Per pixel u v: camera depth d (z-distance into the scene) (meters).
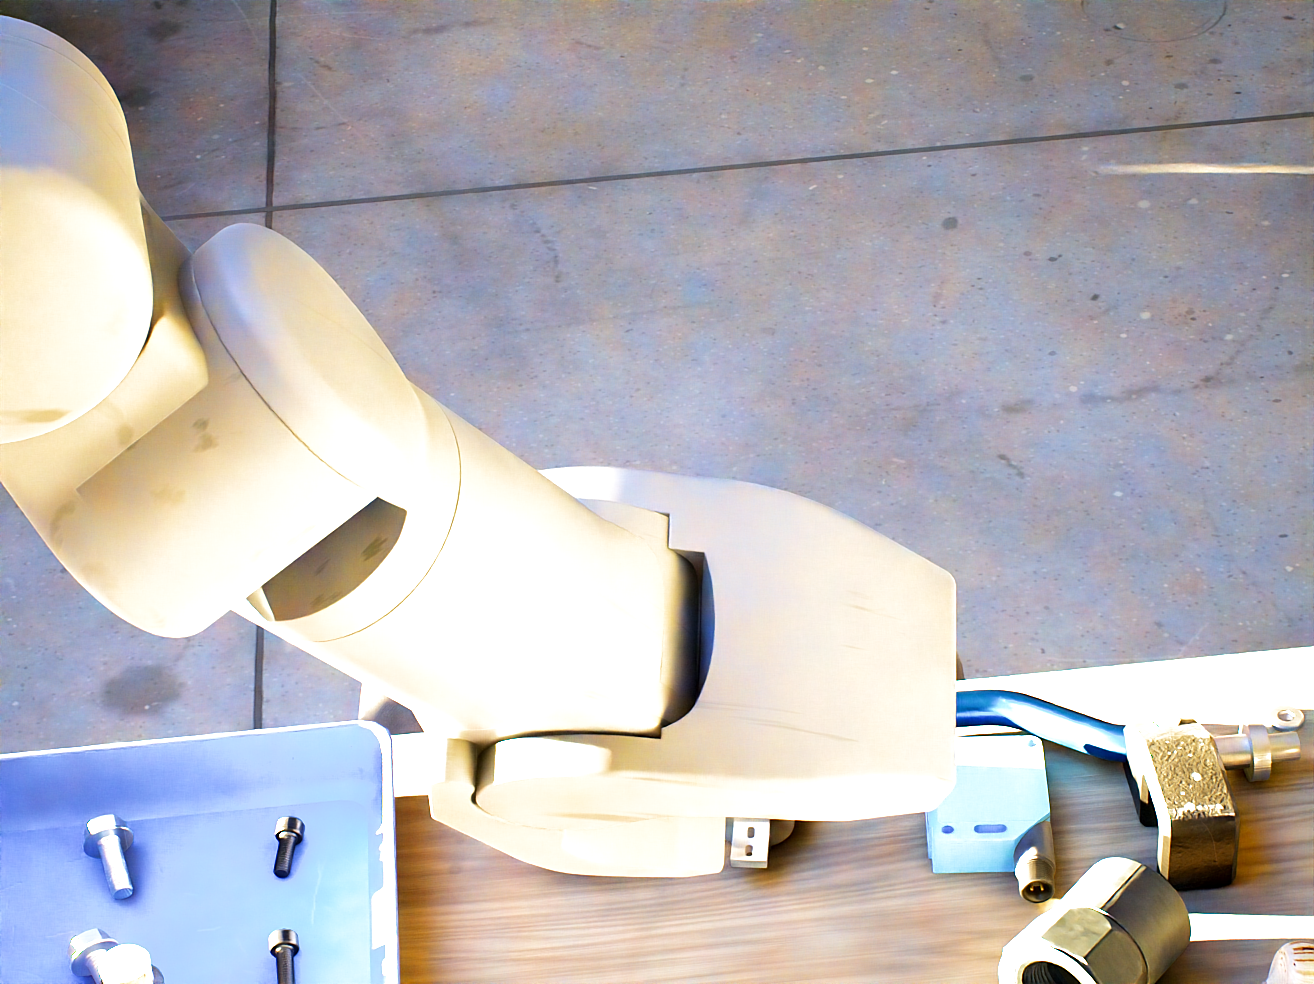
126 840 1.101
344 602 0.689
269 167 3.014
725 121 3.035
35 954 1.070
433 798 0.779
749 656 0.775
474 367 2.730
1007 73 3.078
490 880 1.091
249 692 2.403
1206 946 1.048
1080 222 2.859
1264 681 1.151
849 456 2.599
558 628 0.737
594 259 2.855
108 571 0.657
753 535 0.788
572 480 0.790
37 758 1.111
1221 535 2.490
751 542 0.787
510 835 0.805
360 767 1.123
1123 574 2.458
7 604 2.505
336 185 2.981
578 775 0.758
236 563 0.663
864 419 2.638
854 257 2.834
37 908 1.088
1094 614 2.421
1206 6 3.161
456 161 3.003
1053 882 1.061
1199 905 1.063
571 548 0.740
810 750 0.771
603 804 0.778
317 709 2.383
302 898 1.085
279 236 0.681
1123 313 2.741
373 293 2.831
